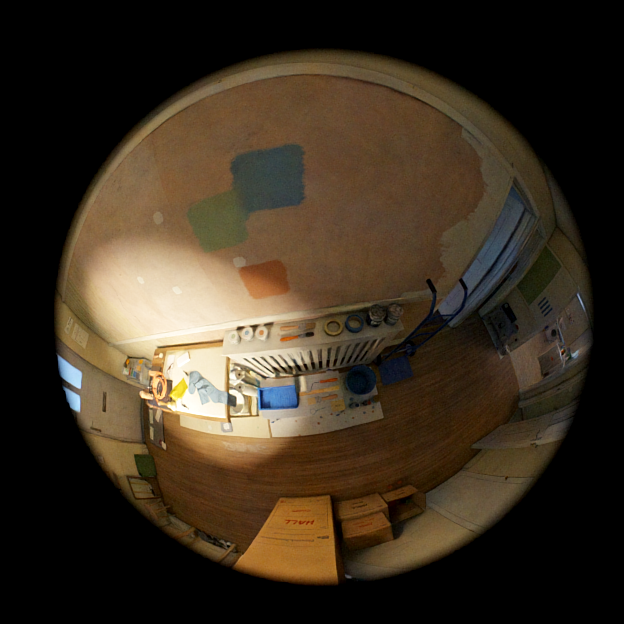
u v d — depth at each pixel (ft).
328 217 1.499
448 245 1.945
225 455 3.204
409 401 4.468
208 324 2.692
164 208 0.770
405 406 4.383
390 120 0.506
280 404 3.041
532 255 2.039
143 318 1.928
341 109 0.453
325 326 2.980
